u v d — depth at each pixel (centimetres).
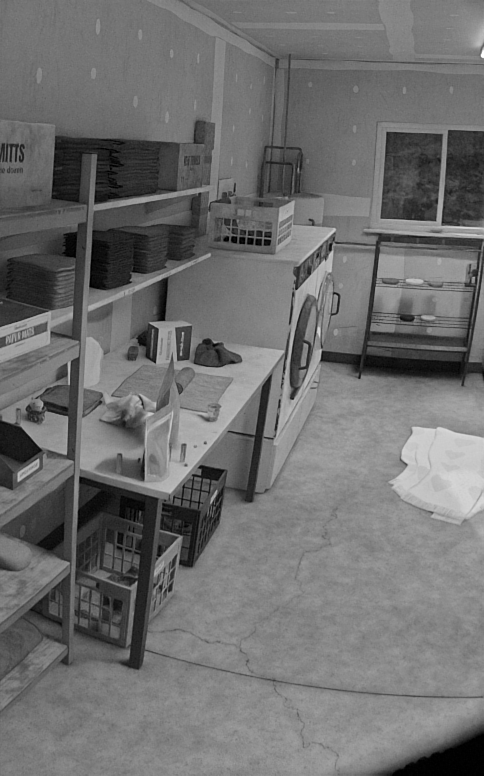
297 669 152.7
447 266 482.3
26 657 148.4
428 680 132.9
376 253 476.0
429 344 461.5
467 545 218.8
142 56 306.5
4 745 111.1
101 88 270.6
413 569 208.3
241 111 464.2
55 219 152.9
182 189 277.6
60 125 242.2
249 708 133.6
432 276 486.8
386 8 320.5
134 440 192.5
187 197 308.4
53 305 192.9
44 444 184.2
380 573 209.6
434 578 198.1
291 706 132.5
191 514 228.6
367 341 472.0
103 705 136.0
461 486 275.3
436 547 222.8
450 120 493.0
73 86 249.9
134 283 238.5
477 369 459.1
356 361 504.9
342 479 304.8
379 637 164.8
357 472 311.7
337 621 179.5
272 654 163.1
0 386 132.2
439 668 138.1
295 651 163.6
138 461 176.5
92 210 168.7
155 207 314.7
